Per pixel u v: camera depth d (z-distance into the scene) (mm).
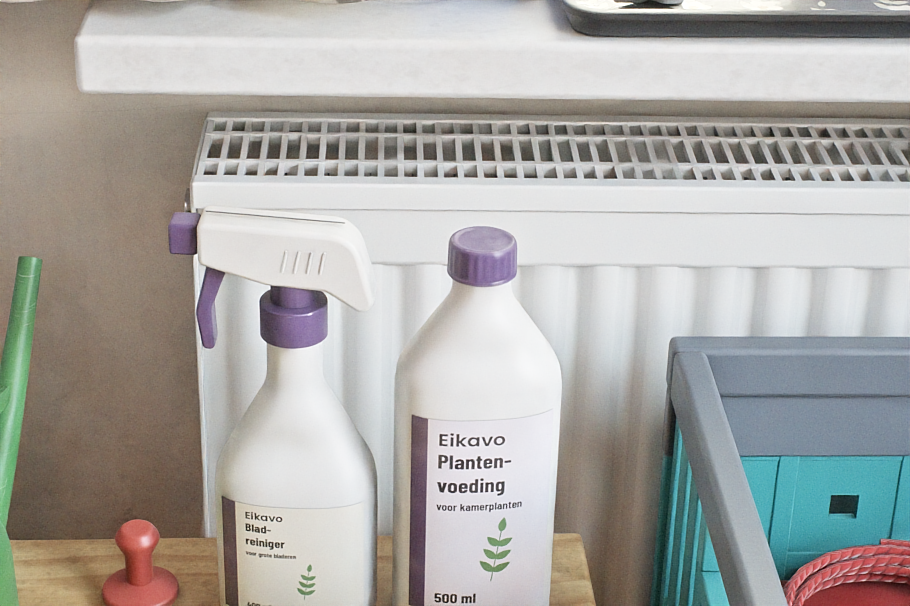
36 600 1005
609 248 1073
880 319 1100
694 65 986
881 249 1078
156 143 1211
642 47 981
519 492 942
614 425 1132
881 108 1216
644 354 1107
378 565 1040
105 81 980
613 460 1145
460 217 1061
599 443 1133
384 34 983
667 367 1029
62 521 1340
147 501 1335
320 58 977
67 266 1249
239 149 1135
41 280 1253
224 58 976
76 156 1214
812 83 992
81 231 1238
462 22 1002
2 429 976
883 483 1063
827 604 1036
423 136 1113
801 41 989
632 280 1090
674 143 1120
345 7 1019
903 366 1021
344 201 1052
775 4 1030
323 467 942
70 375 1287
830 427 1042
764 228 1070
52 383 1289
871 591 1048
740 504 880
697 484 937
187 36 974
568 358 1112
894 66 989
